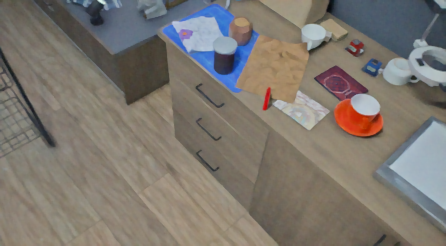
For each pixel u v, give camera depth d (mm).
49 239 1880
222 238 1928
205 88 1534
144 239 1904
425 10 1375
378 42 1594
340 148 1213
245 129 1460
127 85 2300
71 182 2075
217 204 2040
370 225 1179
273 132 1259
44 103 2399
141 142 2258
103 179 2096
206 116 1673
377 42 1598
